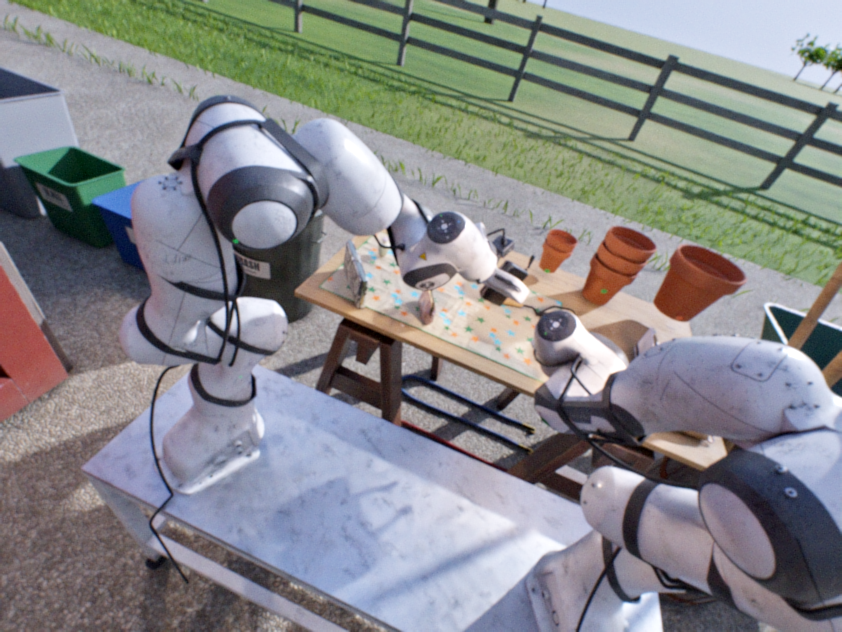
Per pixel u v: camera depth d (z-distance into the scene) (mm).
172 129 3387
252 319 660
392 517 836
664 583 573
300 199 437
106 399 1510
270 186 407
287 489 833
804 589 270
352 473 887
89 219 1992
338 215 542
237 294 589
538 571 787
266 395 988
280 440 909
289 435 923
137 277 2016
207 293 531
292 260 1732
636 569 619
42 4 5325
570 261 3135
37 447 1337
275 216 420
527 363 1046
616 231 1275
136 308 619
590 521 585
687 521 472
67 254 2032
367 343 1086
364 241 1322
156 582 1141
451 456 971
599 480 591
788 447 311
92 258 2049
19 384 1348
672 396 421
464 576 782
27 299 1318
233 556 1226
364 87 5655
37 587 1080
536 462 1185
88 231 2034
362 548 780
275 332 679
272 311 684
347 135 486
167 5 7297
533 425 1849
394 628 701
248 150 420
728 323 2936
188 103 3900
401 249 764
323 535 783
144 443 841
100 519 1224
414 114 5370
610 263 1218
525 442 1769
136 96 3755
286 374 1769
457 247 701
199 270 501
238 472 837
